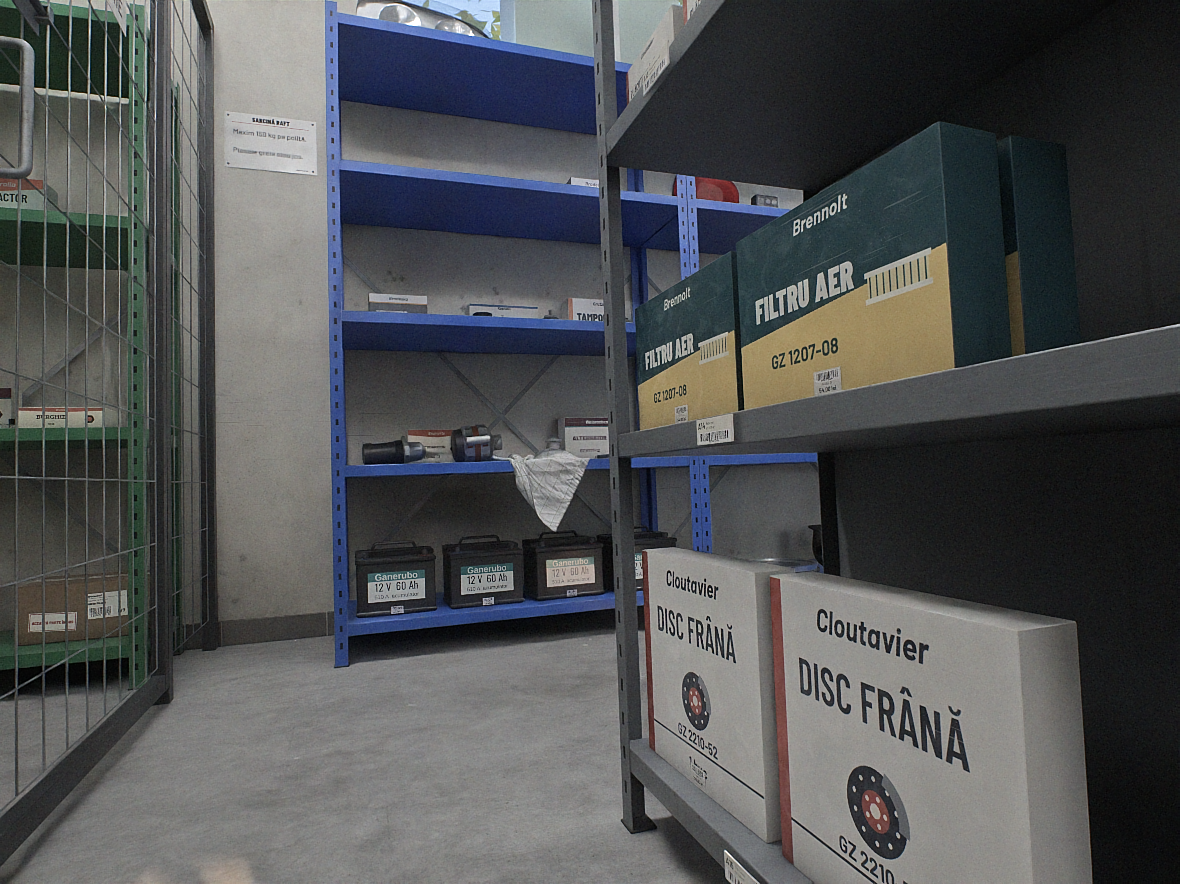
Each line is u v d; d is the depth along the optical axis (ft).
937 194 1.629
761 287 2.302
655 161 3.474
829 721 2.040
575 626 7.795
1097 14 2.422
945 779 1.627
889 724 1.802
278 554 7.646
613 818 3.368
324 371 7.923
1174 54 2.195
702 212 8.111
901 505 3.365
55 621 6.053
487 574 7.151
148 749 4.482
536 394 8.751
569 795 3.632
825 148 3.396
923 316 1.675
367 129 8.248
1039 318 1.694
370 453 7.080
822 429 1.862
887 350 1.786
